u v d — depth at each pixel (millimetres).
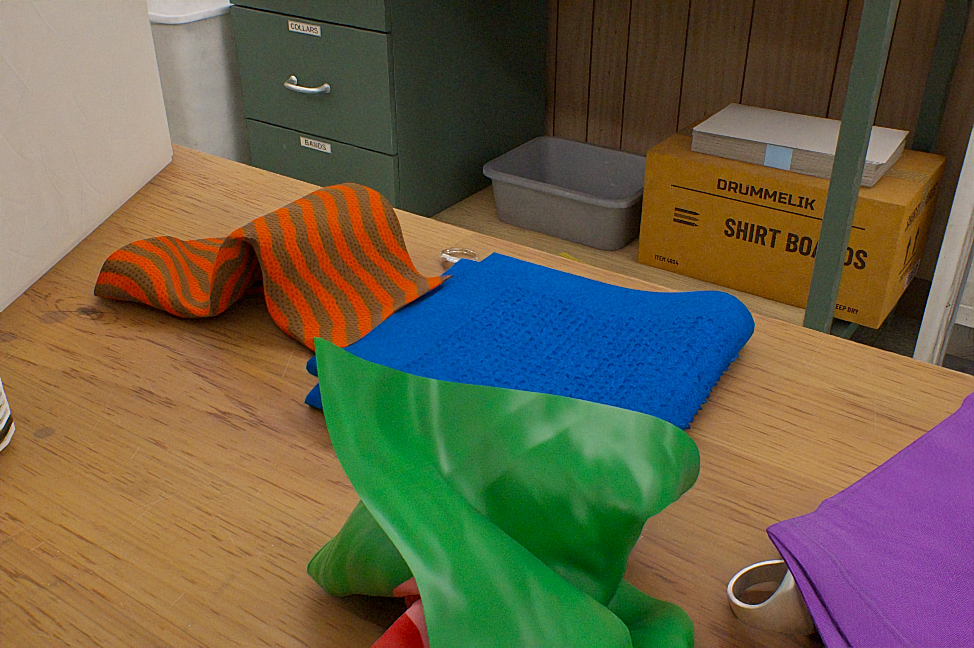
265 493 344
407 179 2173
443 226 543
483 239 528
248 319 451
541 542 258
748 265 1930
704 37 2289
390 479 224
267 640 287
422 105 2142
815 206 1802
